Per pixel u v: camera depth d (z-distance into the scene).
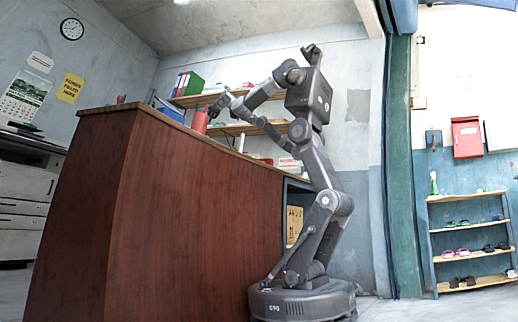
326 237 1.094
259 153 1.821
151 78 1.718
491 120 2.247
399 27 2.331
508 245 1.796
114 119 0.343
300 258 0.832
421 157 2.130
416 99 2.312
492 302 1.315
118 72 1.209
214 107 1.005
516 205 2.088
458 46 2.677
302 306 0.688
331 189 1.030
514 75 2.634
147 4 1.269
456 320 1.078
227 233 0.729
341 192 1.136
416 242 1.757
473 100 2.442
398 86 2.216
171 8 1.479
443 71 2.522
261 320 0.627
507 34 2.850
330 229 1.119
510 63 2.689
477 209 2.024
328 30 2.496
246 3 1.897
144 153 0.399
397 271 1.585
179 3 1.493
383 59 2.301
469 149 2.126
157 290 0.308
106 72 1.050
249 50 2.214
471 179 2.124
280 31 2.379
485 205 2.048
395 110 2.117
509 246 1.755
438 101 2.379
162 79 1.776
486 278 1.724
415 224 1.856
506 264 1.864
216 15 1.843
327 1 2.241
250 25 2.148
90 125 0.293
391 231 1.673
